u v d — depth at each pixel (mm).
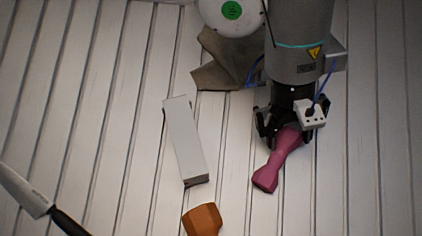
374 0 956
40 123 848
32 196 792
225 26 615
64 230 761
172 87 888
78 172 815
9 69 887
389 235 779
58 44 907
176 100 782
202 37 896
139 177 812
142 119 851
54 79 889
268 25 600
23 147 832
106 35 915
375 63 904
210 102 864
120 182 809
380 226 791
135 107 860
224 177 813
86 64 896
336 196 802
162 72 886
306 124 645
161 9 937
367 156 828
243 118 853
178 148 752
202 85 875
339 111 859
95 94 869
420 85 878
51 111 856
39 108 858
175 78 882
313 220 799
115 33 916
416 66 892
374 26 937
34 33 915
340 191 805
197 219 728
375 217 790
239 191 804
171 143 835
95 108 859
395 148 833
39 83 877
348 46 908
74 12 933
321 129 846
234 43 888
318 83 879
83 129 844
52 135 840
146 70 901
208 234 729
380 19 929
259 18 598
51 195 801
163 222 785
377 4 942
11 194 796
